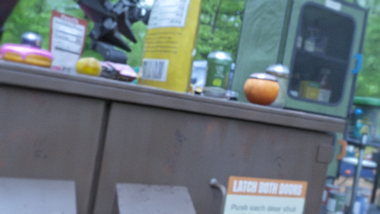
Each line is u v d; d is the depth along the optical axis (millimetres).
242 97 1614
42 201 658
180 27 833
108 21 820
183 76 831
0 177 665
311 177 976
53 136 696
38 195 665
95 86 702
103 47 1524
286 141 930
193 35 830
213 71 943
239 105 841
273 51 1469
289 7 1439
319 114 1558
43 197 665
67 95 700
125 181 763
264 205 920
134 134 762
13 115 665
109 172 747
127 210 711
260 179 907
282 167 933
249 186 896
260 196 912
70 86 683
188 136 814
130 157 763
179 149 808
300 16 1452
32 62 752
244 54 1651
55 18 1188
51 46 1187
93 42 1628
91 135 725
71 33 1232
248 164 889
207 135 834
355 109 1814
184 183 821
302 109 1508
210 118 833
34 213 634
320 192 995
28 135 678
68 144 709
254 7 1624
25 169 682
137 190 760
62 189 694
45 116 687
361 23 1598
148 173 783
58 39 1194
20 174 679
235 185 878
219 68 940
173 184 810
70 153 712
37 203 651
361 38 1612
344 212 1916
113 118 740
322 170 990
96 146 732
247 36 1651
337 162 1619
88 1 810
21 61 744
